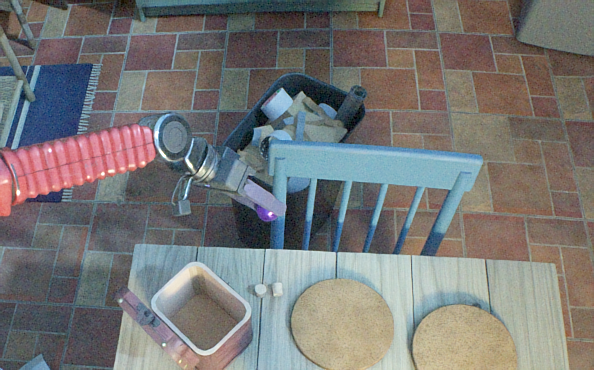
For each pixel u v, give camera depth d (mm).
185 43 2524
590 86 2094
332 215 2049
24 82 2422
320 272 1148
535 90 2128
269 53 2417
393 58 2299
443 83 2208
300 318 1103
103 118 2424
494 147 2053
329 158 1083
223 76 2408
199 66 2453
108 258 2134
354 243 1990
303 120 1642
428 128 2133
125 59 2548
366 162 1070
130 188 2250
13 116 2508
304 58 2376
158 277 1206
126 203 2222
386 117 2184
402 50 2310
